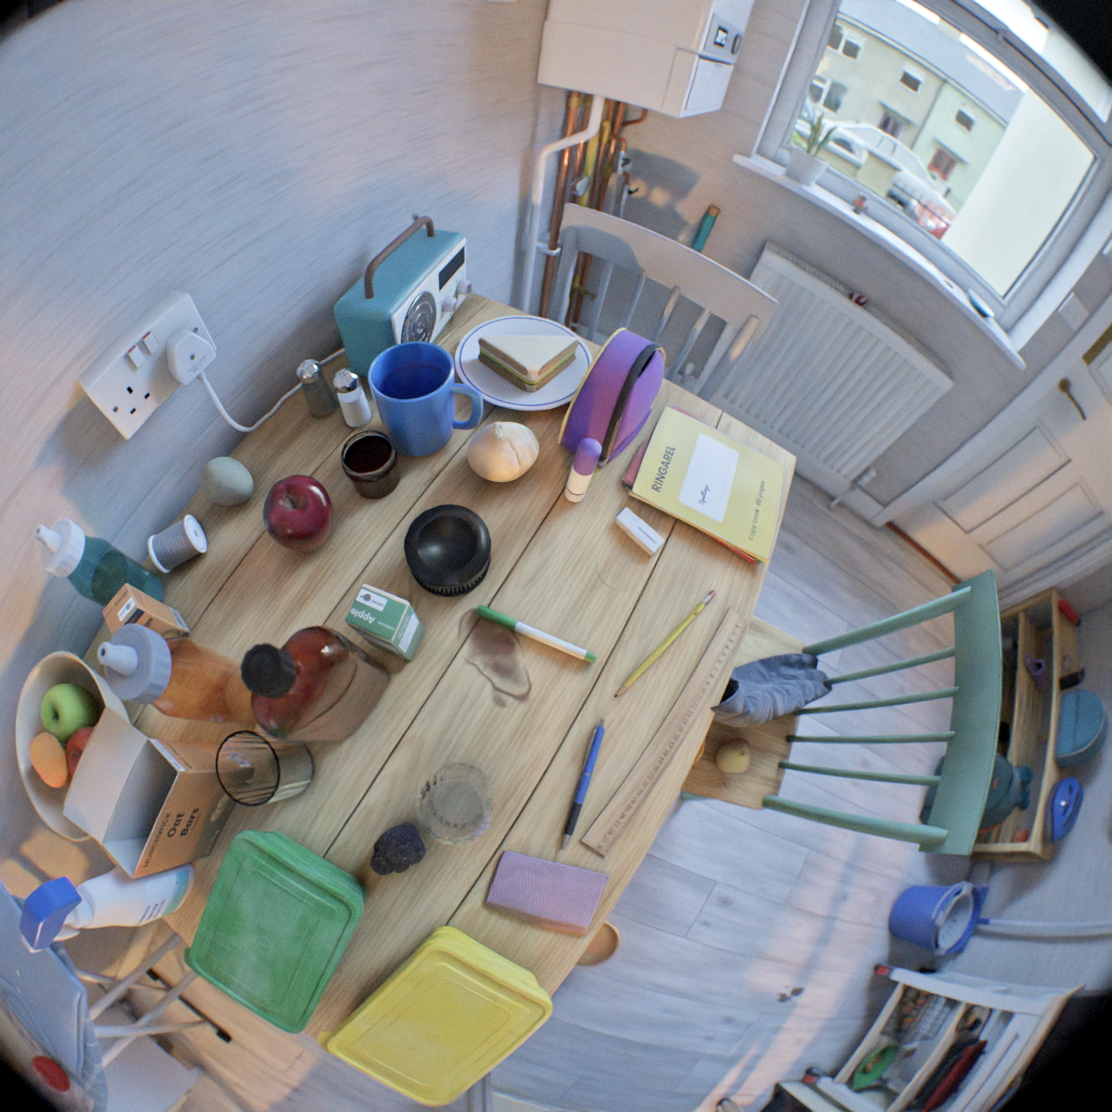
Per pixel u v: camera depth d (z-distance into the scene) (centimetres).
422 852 34.4
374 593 36.6
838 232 82.6
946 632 134.2
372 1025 22.7
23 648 29.4
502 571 49.6
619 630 48.0
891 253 76.9
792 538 143.8
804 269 94.4
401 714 42.3
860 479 132.0
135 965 56.7
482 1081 53.4
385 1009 23.9
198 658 41.6
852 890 92.4
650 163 96.0
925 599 139.5
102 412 30.0
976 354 78.2
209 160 26.8
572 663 46.1
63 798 27.4
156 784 27.7
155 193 24.1
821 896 92.4
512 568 50.4
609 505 54.4
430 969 26.5
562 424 54.3
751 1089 56.8
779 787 68.1
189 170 25.6
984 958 49.6
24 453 24.4
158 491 45.4
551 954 32.8
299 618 45.1
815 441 131.2
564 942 33.5
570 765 41.7
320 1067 57.5
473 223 75.3
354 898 28.9
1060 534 91.4
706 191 95.2
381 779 39.3
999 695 34.6
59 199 15.0
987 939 55.4
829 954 82.3
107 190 19.1
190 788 27.1
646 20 38.4
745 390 133.3
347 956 30.4
